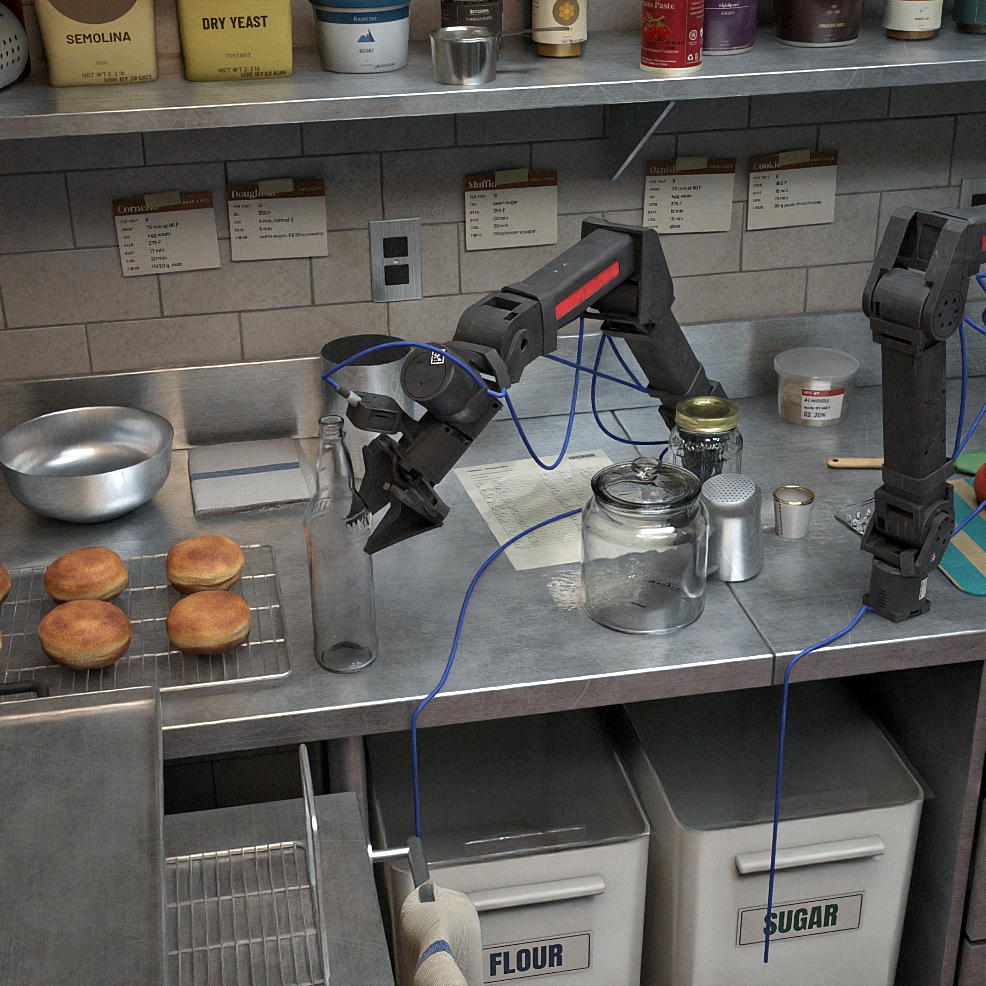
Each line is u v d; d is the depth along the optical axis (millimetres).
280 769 2531
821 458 2181
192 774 2504
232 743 1654
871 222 2322
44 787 1247
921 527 1749
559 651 1749
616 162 2168
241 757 2509
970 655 1786
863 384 2401
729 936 1962
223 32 1854
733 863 1911
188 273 2164
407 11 1907
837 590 1859
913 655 1771
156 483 2024
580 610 1827
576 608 1831
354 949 1394
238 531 2016
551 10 1936
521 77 1873
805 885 1948
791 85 1885
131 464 2142
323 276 2201
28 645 1779
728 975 1991
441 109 1819
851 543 1961
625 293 1827
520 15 2101
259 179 2128
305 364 2221
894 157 2285
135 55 1861
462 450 1658
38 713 1327
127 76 1870
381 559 1944
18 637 1794
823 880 1950
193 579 1814
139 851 1183
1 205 2080
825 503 2059
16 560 1957
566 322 1723
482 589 1874
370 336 2182
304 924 1415
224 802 2537
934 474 1731
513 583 1885
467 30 1882
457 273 2236
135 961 1088
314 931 1411
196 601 1729
